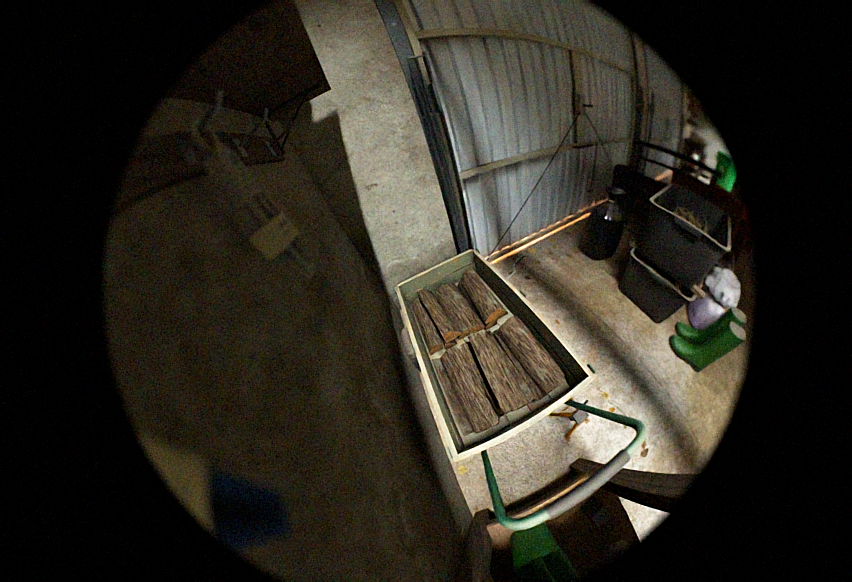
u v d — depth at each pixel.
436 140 0.655
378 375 0.490
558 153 0.947
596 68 0.492
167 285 0.080
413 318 0.931
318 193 0.651
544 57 0.475
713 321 0.300
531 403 0.534
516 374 0.571
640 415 0.416
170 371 0.061
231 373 0.126
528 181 1.043
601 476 0.142
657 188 0.635
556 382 0.453
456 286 0.997
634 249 0.666
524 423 0.383
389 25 0.295
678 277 0.422
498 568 0.169
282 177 0.389
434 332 0.798
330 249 0.570
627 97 0.634
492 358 0.574
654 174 1.424
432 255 1.115
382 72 0.440
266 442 0.121
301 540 0.063
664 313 0.536
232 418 0.102
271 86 0.206
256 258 0.232
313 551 0.059
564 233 1.332
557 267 1.130
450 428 0.475
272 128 0.374
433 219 0.959
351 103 0.491
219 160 0.115
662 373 0.456
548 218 1.296
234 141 0.184
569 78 0.576
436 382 0.658
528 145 0.870
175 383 0.062
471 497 0.482
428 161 0.749
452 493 0.433
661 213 0.411
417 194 0.841
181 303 0.093
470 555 0.182
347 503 0.149
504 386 0.498
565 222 1.354
